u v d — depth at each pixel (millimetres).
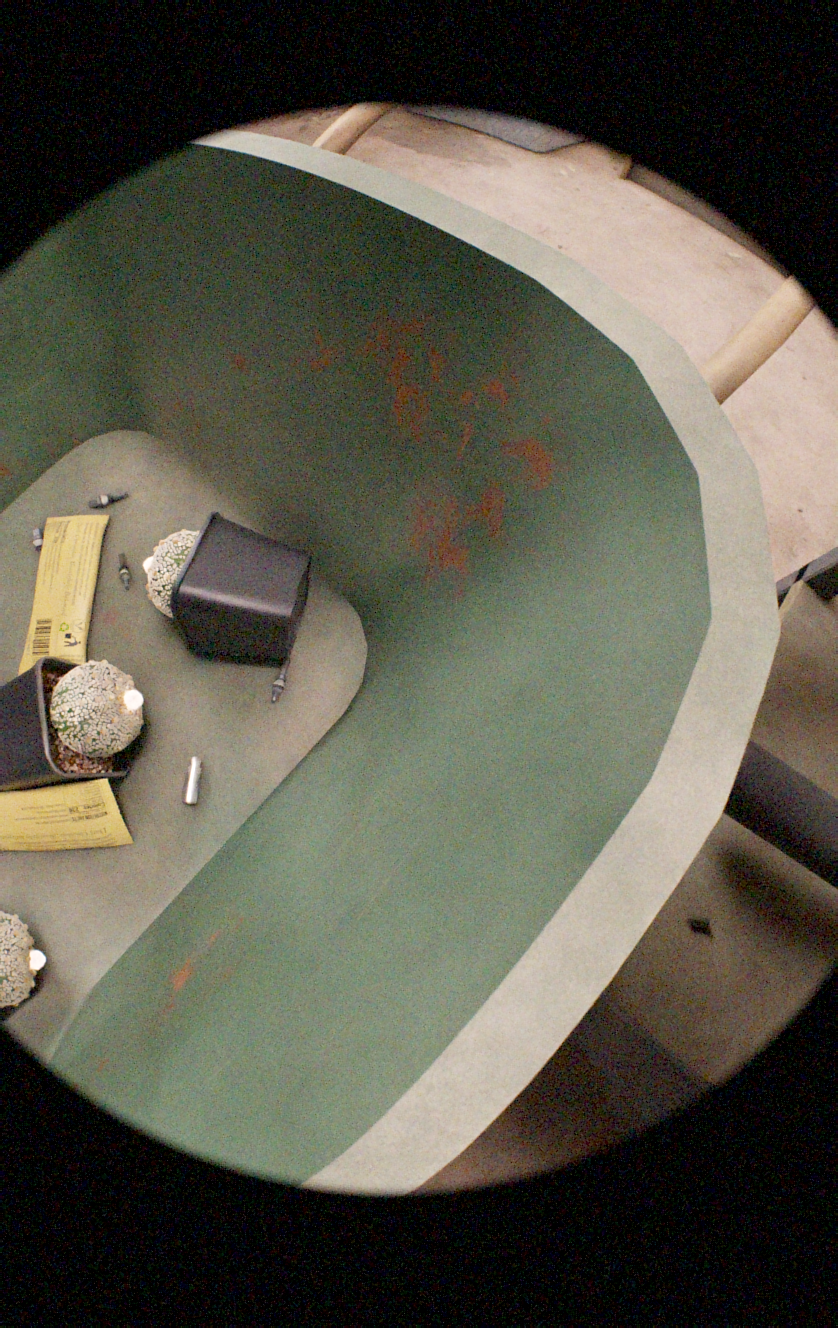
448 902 142
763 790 348
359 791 247
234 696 394
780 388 899
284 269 243
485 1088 99
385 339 234
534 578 217
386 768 245
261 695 395
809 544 792
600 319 168
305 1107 115
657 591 155
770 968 409
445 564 282
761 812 351
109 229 302
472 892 138
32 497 433
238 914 239
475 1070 101
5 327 347
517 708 191
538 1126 542
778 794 346
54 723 313
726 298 978
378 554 339
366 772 259
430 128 1187
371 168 194
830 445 862
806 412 884
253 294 267
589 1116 544
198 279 286
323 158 198
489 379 212
